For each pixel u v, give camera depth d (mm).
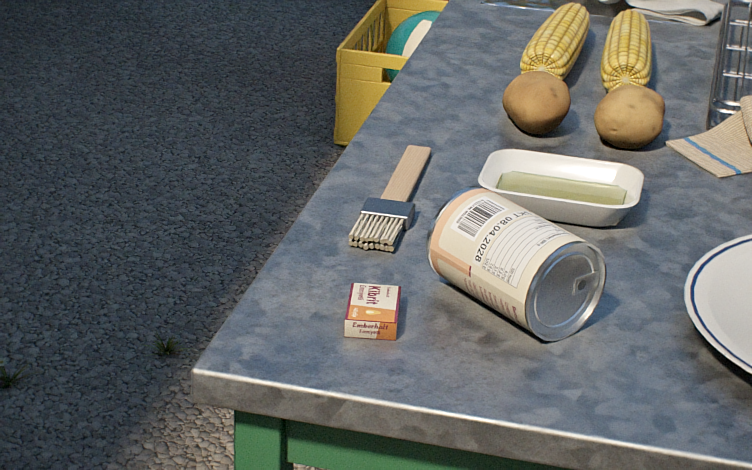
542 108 1360
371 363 1021
